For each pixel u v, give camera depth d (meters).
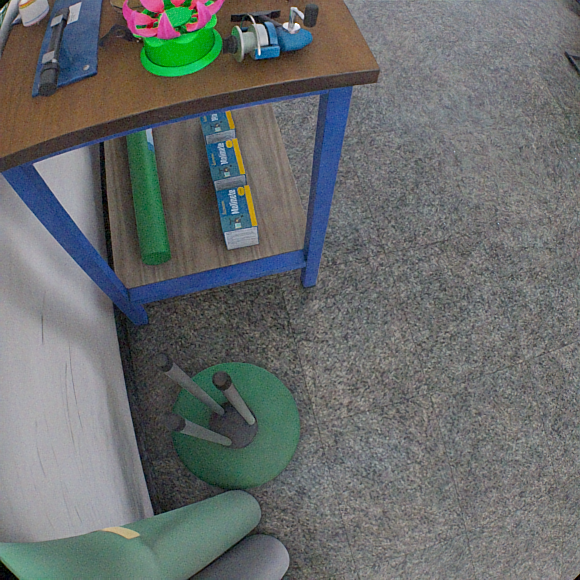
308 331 1.355
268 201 1.260
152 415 1.265
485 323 1.374
